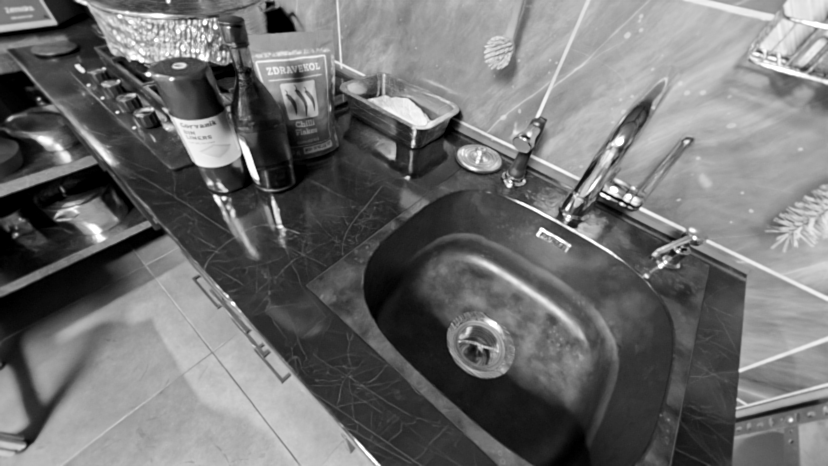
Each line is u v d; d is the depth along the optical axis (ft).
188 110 1.425
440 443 1.096
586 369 1.961
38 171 3.354
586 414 1.722
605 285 1.888
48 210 3.814
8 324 3.964
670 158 1.639
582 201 1.086
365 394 1.177
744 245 1.734
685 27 1.438
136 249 4.873
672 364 1.377
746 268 1.778
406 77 2.611
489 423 1.743
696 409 1.254
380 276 1.859
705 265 1.790
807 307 1.701
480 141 2.446
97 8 2.218
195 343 4.025
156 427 3.404
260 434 3.450
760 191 1.572
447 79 2.373
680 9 1.418
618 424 1.421
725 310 1.591
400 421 1.129
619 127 0.946
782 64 1.315
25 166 3.385
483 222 2.230
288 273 1.494
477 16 1.994
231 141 1.642
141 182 1.804
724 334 1.497
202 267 1.472
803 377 1.897
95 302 4.257
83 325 4.042
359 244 1.652
